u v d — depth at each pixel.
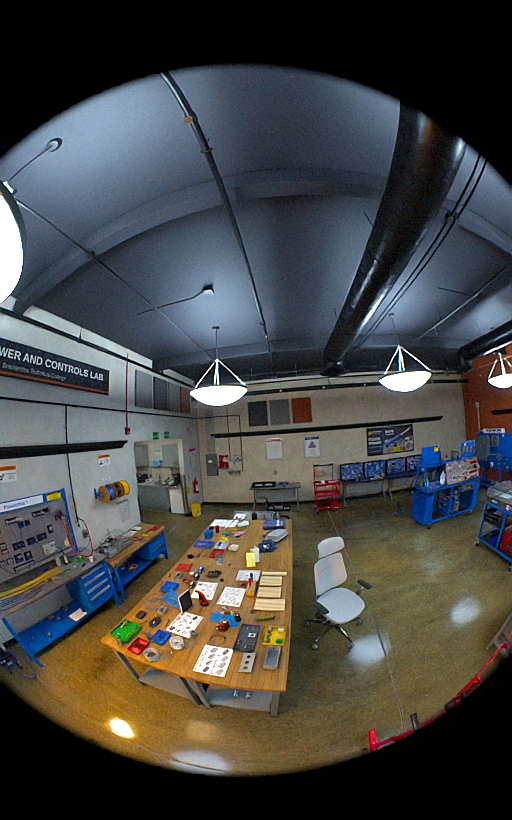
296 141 0.562
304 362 6.011
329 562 1.974
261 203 1.213
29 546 1.439
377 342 3.911
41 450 2.019
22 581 1.100
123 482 3.369
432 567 2.112
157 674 0.977
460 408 5.479
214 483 7.248
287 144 0.601
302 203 1.183
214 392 3.182
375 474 5.789
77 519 2.404
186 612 1.423
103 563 2.130
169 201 0.995
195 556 2.468
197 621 1.315
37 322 1.761
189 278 2.210
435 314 2.660
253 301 2.854
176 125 0.382
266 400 6.993
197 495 6.901
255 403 7.010
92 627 1.518
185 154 0.663
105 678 0.773
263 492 6.397
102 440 3.254
